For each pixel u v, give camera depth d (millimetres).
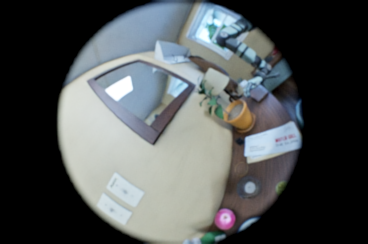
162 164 203
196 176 216
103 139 159
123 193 103
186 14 409
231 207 119
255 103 294
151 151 211
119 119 213
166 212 121
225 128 402
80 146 100
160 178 179
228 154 315
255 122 256
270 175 85
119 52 393
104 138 162
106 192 87
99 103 197
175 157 228
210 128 351
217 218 93
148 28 384
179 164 221
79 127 118
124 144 186
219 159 282
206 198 177
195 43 875
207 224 108
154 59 565
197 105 399
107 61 337
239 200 119
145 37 477
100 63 289
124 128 208
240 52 178
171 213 122
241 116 249
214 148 301
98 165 115
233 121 283
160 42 439
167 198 150
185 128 297
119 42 302
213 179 226
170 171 200
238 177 196
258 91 273
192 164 235
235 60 799
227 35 150
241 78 978
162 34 604
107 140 165
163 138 246
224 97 651
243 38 417
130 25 222
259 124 227
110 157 147
